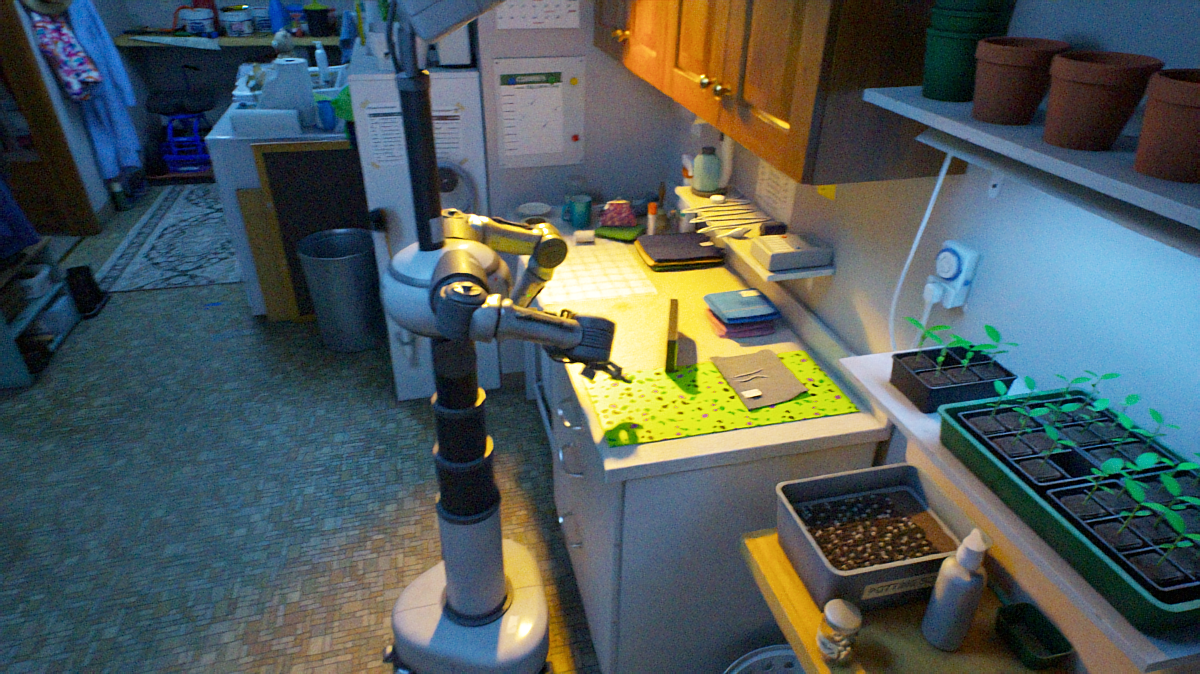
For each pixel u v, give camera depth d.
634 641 1.744
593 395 1.653
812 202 1.812
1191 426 0.968
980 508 0.970
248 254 3.515
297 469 2.710
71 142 4.410
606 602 1.728
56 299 3.498
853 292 1.679
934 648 1.233
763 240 1.759
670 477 1.505
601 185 2.792
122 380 3.199
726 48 1.457
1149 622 0.781
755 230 1.941
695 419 1.581
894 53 1.152
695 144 2.529
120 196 4.849
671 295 2.103
